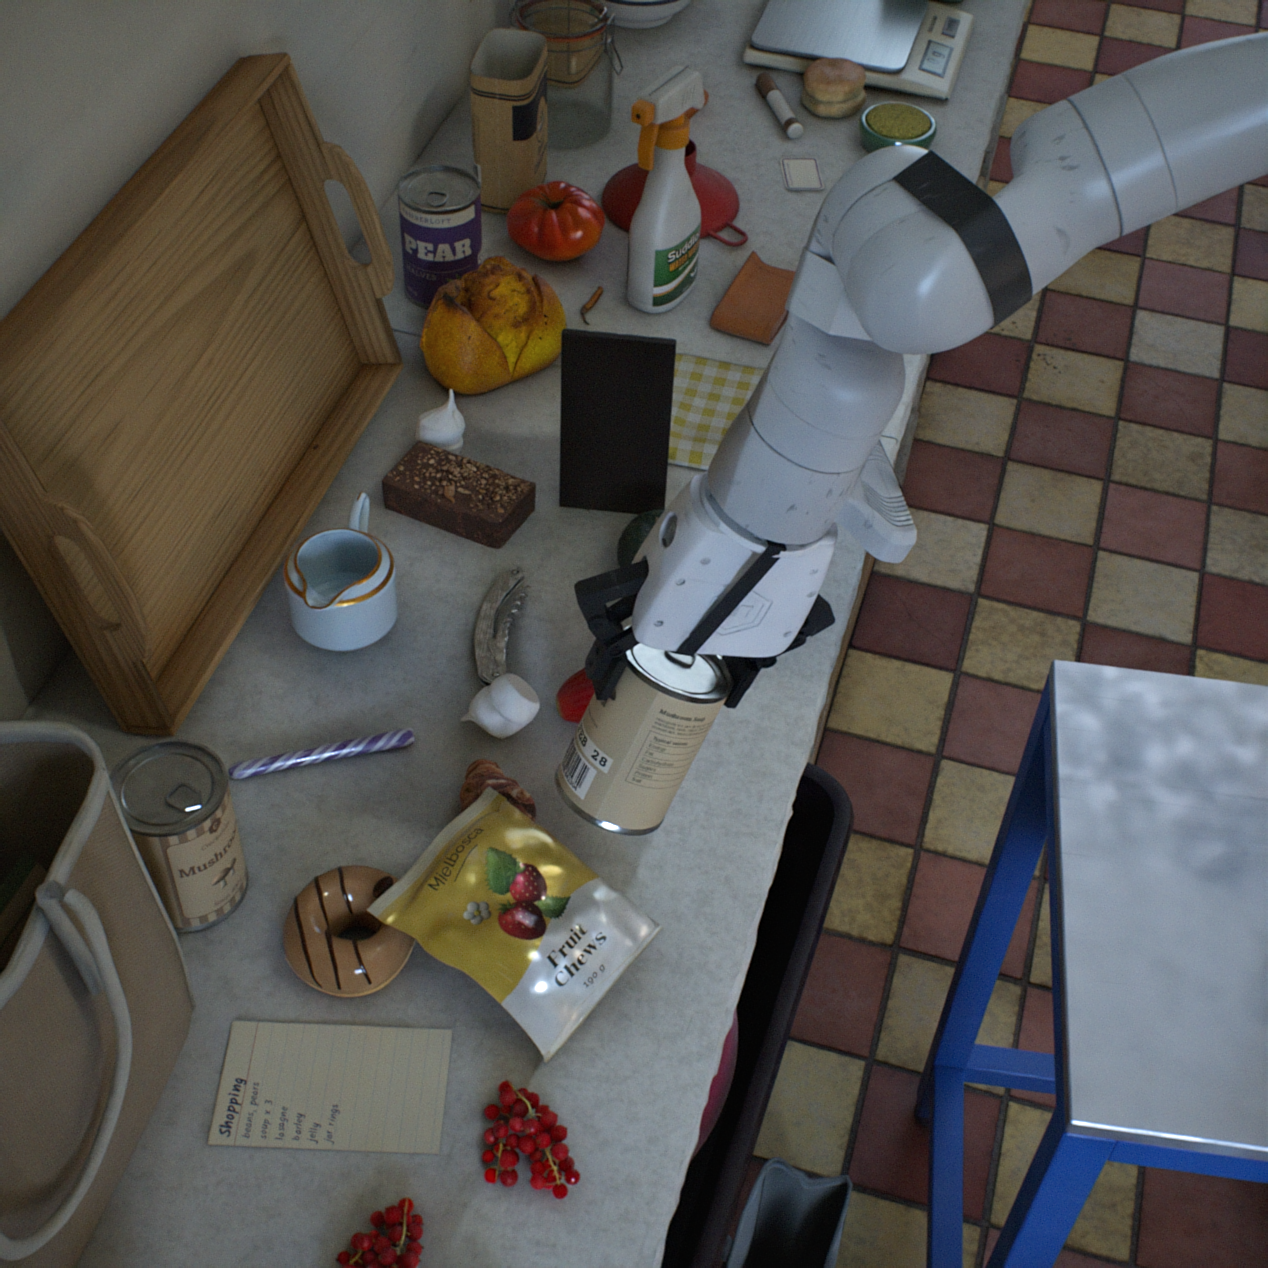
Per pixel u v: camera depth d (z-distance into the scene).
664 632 0.997
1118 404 2.811
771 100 1.888
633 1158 1.065
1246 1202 1.886
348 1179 1.048
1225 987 1.213
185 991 1.080
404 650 1.340
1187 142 0.790
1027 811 1.510
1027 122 0.820
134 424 1.260
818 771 1.665
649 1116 1.084
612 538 1.434
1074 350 2.903
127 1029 0.921
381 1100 1.083
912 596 2.492
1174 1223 1.867
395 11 1.659
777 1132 1.920
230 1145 1.058
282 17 1.430
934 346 0.828
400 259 1.685
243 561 1.381
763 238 1.734
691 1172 1.676
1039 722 1.443
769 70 1.957
